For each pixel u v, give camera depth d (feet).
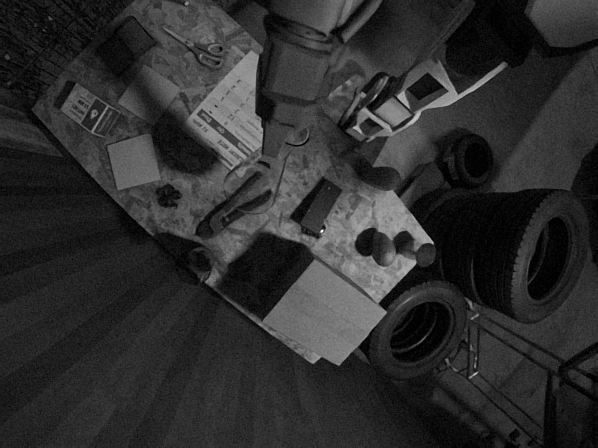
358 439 2.139
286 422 1.685
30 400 0.643
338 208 1.971
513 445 7.446
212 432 1.147
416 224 2.118
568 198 2.033
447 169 4.652
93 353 0.969
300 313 1.557
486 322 5.864
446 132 4.760
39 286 0.967
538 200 2.071
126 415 0.875
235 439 1.210
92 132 1.435
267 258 1.935
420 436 3.360
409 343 3.580
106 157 1.615
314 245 1.984
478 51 1.143
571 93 5.353
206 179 1.770
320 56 0.484
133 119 1.611
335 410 2.329
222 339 1.996
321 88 4.214
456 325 2.983
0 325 0.734
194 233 1.812
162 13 1.513
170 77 1.611
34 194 1.352
